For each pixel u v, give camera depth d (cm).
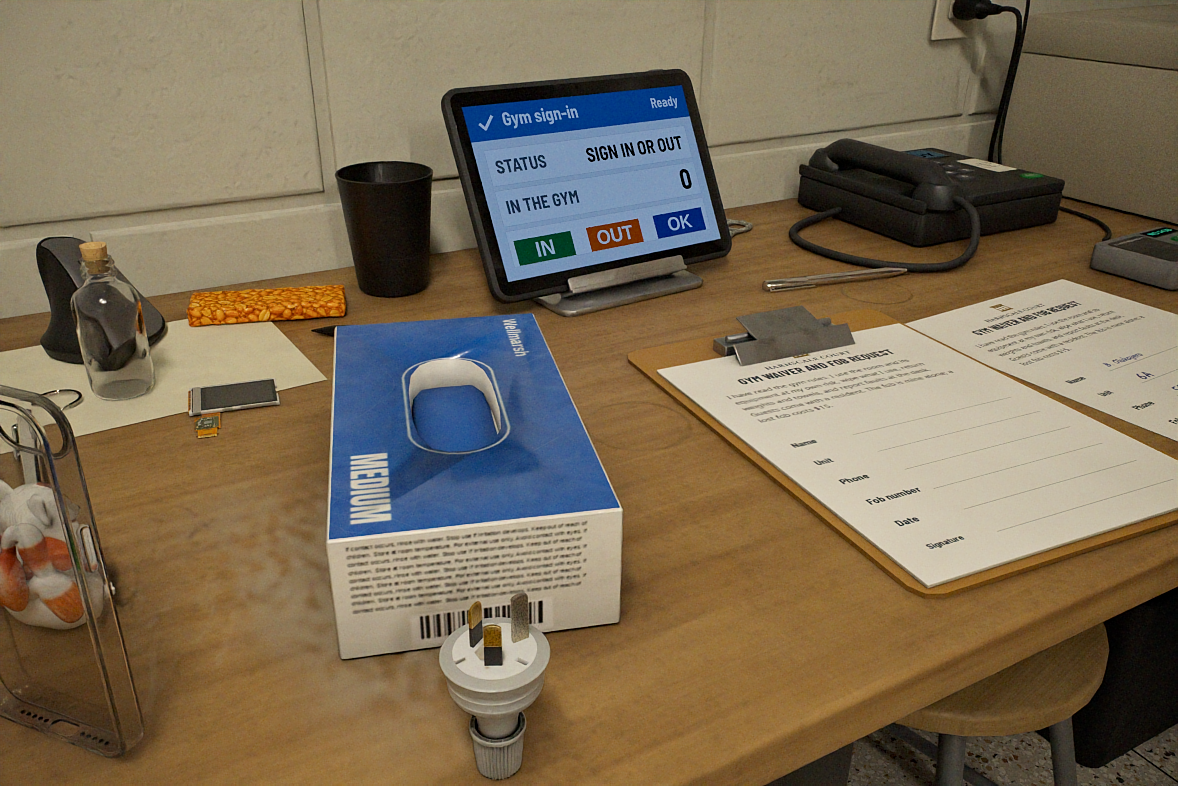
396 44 86.0
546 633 44.6
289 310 77.9
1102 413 65.0
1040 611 46.5
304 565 49.1
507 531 41.6
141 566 49.0
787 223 105.1
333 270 89.9
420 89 88.5
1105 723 130.7
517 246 79.2
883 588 47.8
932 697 44.2
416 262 83.0
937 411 63.8
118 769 37.5
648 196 86.1
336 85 84.8
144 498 54.6
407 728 39.3
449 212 94.4
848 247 97.5
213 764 37.7
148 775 37.2
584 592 43.8
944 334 77.0
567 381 68.8
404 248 81.6
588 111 83.9
